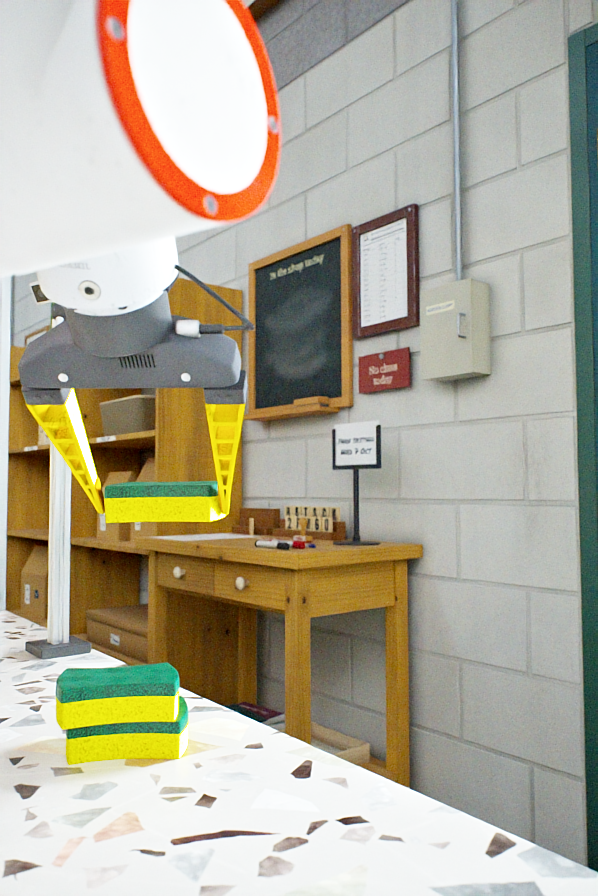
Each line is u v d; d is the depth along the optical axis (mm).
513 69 1820
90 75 189
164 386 460
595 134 1646
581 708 1632
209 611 2553
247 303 2680
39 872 376
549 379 1716
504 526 1799
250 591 1904
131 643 2628
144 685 535
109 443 2869
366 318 2178
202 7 217
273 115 247
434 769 1943
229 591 1979
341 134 2310
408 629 2029
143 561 3237
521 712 1746
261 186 240
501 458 1812
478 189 1892
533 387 1748
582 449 1647
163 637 2297
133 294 397
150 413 2717
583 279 1658
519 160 1802
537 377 1740
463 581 1893
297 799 464
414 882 365
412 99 2080
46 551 3568
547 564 1705
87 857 391
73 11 191
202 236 2940
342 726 2221
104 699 528
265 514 2437
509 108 1826
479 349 1816
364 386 2163
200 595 2128
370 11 2225
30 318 4456
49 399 479
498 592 1806
